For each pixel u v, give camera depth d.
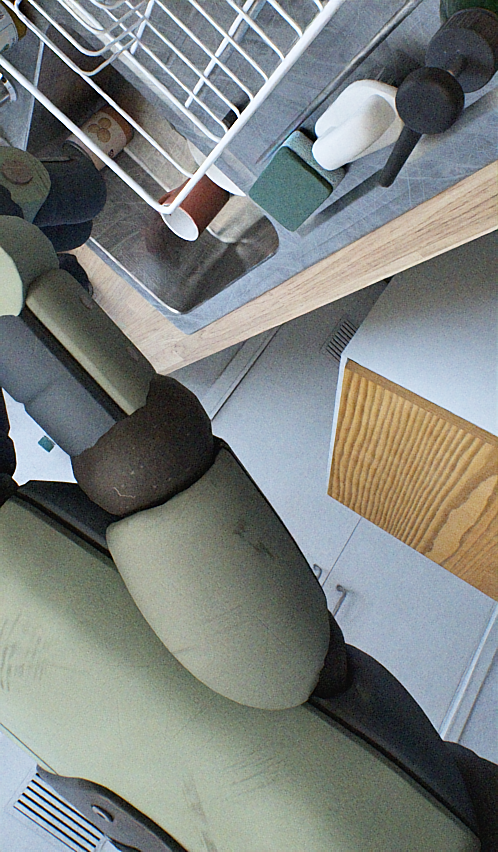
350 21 0.462
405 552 1.956
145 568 0.071
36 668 0.069
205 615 0.071
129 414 0.072
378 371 1.123
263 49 0.533
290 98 0.556
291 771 0.072
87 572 0.072
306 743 0.074
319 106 0.542
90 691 0.069
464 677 1.938
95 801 0.073
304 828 0.070
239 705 0.073
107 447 0.072
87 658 0.069
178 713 0.070
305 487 1.875
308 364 1.970
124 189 1.106
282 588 0.075
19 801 1.431
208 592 0.071
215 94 0.612
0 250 0.067
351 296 2.089
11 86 0.829
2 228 0.072
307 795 0.071
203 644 0.071
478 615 2.007
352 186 0.591
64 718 0.070
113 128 1.027
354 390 1.180
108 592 0.071
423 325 1.166
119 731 0.070
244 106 0.598
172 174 1.086
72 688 0.069
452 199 0.523
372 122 0.445
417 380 1.104
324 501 1.889
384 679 0.089
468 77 0.289
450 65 0.279
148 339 1.296
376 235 0.616
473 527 1.314
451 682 1.918
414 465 1.265
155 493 0.073
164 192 1.131
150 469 0.072
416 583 1.947
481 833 0.085
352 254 0.662
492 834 0.084
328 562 1.851
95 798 0.072
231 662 0.071
